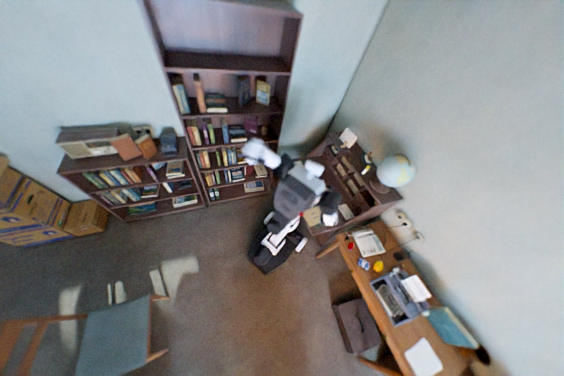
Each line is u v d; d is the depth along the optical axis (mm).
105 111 1336
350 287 2021
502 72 904
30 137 1314
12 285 1565
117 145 1311
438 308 1217
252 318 1706
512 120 902
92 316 1209
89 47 1046
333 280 2036
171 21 1049
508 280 1018
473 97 1018
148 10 879
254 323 1686
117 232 1960
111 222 2012
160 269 1820
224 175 2176
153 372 1401
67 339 1429
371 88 1627
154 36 902
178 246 1978
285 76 1344
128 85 1254
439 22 1099
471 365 1270
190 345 1526
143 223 2063
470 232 1141
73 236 1842
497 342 1113
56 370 1328
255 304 1777
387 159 1355
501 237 1013
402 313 1276
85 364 1080
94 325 1184
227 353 1534
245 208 2400
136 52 1130
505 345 1080
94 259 1778
